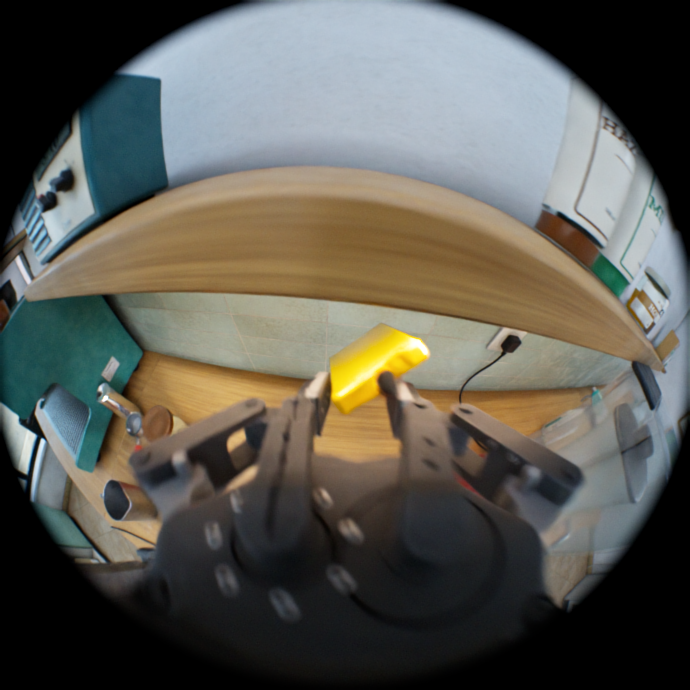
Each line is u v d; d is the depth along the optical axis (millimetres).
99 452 244
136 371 461
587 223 56
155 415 293
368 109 122
